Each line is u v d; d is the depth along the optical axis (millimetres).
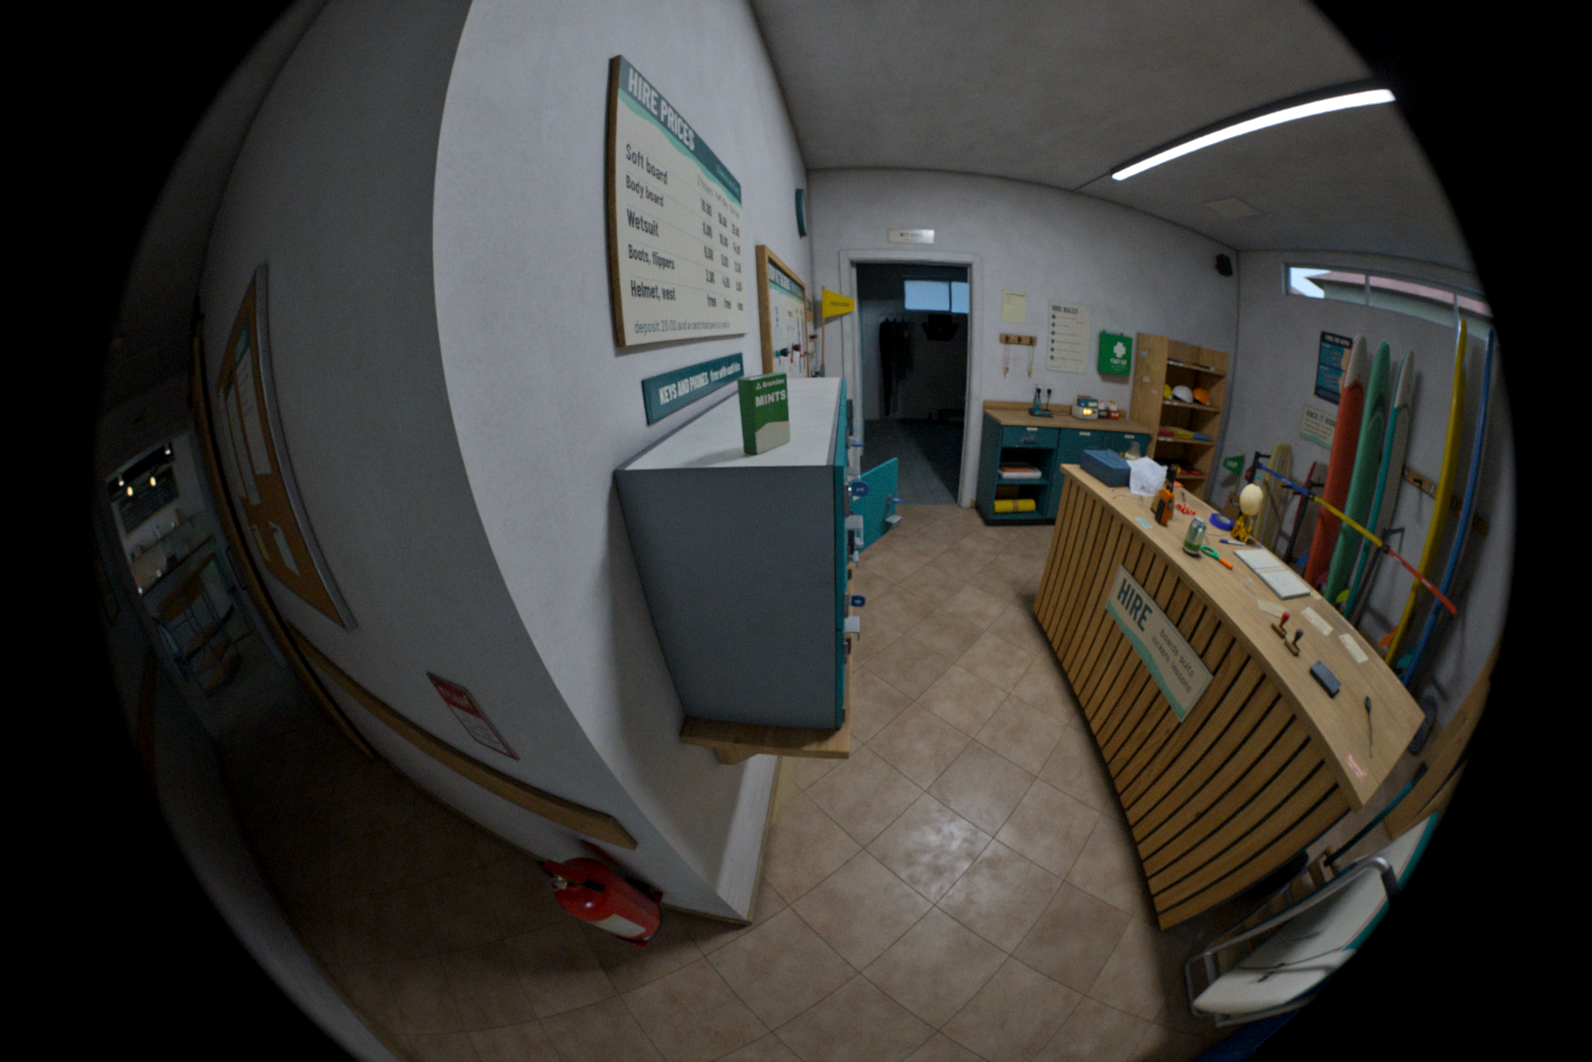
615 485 429
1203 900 346
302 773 662
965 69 1047
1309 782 231
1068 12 471
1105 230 2316
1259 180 803
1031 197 2338
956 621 2149
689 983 589
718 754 713
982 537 2988
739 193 809
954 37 827
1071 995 372
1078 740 1301
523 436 281
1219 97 454
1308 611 541
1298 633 456
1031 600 2231
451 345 195
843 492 404
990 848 977
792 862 1027
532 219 245
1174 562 936
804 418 586
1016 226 2471
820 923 811
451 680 356
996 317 2808
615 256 371
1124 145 1277
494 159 180
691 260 576
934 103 1413
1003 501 3094
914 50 967
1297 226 912
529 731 362
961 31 778
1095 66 721
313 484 269
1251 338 2145
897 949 698
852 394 3207
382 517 259
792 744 541
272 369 208
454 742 471
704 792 631
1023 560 2642
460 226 174
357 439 227
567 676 322
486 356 230
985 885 851
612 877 527
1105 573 1385
